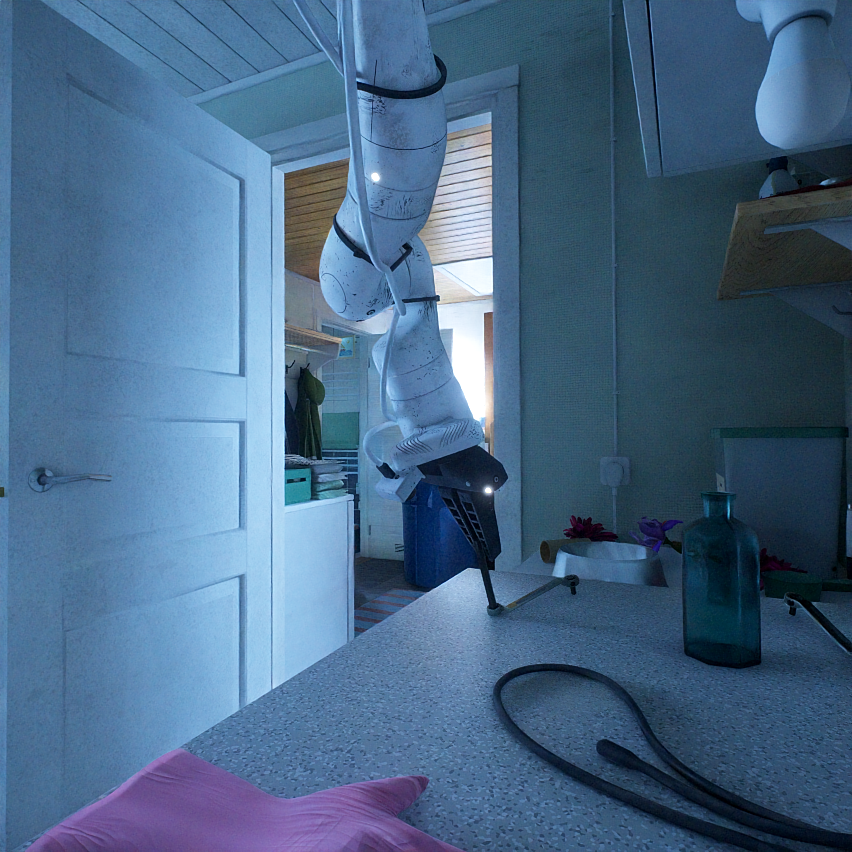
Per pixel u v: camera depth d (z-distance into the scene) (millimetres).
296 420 3868
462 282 4419
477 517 612
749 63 543
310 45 1744
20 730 1134
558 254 1463
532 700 446
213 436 1615
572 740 388
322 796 301
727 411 1298
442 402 553
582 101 1443
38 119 1180
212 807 301
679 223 1345
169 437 1477
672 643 566
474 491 584
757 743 383
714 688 465
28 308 1158
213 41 1724
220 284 1647
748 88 582
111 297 1332
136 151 1398
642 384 1374
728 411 1297
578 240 1443
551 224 1472
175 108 1502
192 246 1554
